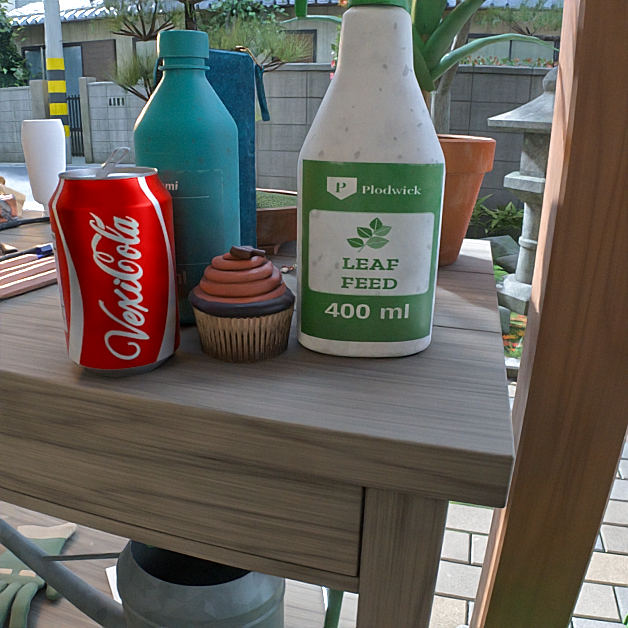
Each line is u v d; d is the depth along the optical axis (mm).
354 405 279
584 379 514
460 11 446
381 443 252
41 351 333
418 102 296
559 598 599
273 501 316
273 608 553
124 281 280
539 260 559
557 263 488
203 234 358
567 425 533
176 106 337
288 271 512
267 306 311
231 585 526
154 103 342
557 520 568
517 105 3708
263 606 539
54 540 817
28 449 361
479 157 487
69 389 295
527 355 574
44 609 707
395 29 286
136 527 357
